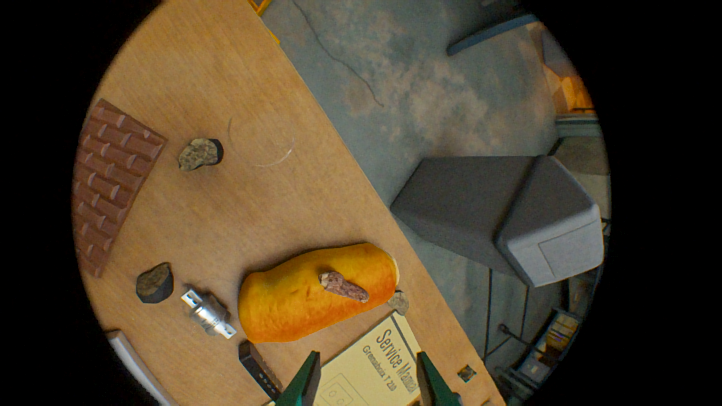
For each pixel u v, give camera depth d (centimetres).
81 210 16.9
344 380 31.1
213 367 24.4
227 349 24.8
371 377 32.9
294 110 23.8
